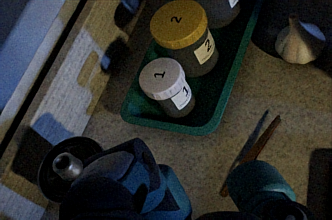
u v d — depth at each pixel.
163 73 0.603
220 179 0.594
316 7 0.675
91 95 0.704
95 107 0.718
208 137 0.629
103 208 0.155
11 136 0.631
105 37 0.712
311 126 0.589
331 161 0.559
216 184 0.593
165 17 0.628
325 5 0.672
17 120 0.635
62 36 0.685
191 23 0.608
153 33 0.621
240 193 0.237
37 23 0.272
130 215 0.153
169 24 0.619
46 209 0.657
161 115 0.667
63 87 0.649
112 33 0.725
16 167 0.597
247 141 0.608
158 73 0.606
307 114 0.599
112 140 0.678
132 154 0.190
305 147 0.578
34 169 0.625
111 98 0.717
